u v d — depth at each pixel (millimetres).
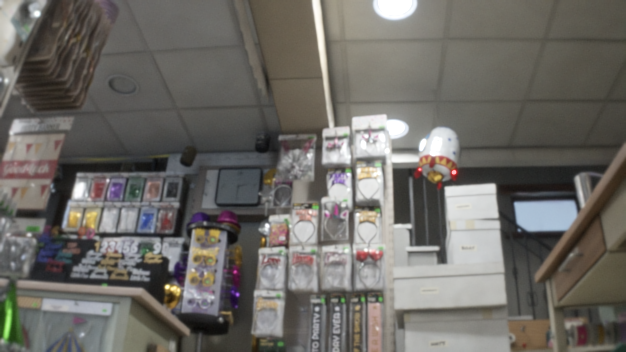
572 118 3750
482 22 3033
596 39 3066
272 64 2969
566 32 3041
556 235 4773
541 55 3222
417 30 3126
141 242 3805
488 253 2770
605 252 1392
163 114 3949
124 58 3430
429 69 3412
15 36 1274
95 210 3976
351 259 3237
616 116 3693
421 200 5146
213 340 3601
